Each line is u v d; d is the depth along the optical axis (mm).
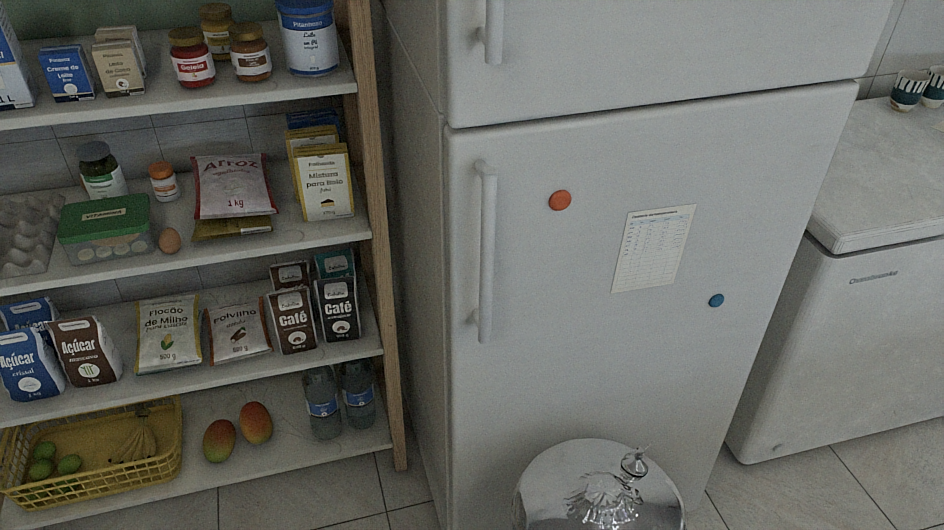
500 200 1122
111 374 1667
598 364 1455
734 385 1646
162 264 1455
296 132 1546
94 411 2038
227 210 1475
